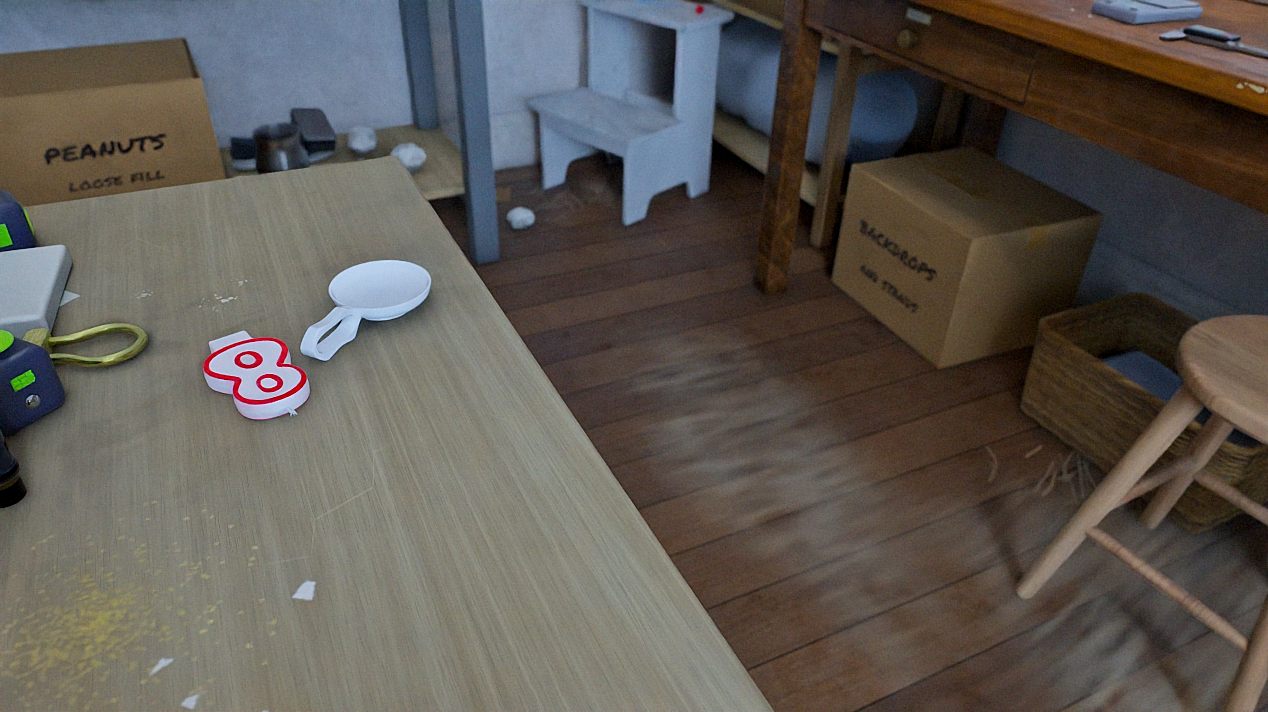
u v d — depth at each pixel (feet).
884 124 7.553
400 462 1.237
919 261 5.959
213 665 0.955
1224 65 3.328
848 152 7.669
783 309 6.611
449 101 8.196
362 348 1.471
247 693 0.928
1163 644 4.149
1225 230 5.699
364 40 7.591
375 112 7.949
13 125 5.445
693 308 6.586
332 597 1.036
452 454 1.254
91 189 5.830
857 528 4.727
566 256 7.219
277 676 0.946
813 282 6.970
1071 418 5.253
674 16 7.293
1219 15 4.035
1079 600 4.357
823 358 6.078
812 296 6.785
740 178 8.681
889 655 4.055
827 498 4.914
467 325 1.539
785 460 5.173
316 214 1.891
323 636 0.990
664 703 0.932
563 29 8.321
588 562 1.093
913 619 4.230
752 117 8.244
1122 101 3.803
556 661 0.971
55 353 1.393
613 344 6.150
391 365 1.432
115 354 1.397
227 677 0.943
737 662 0.979
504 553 1.101
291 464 1.227
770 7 7.403
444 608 1.028
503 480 1.212
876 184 6.223
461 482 1.206
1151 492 5.004
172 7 6.846
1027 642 4.137
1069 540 4.095
